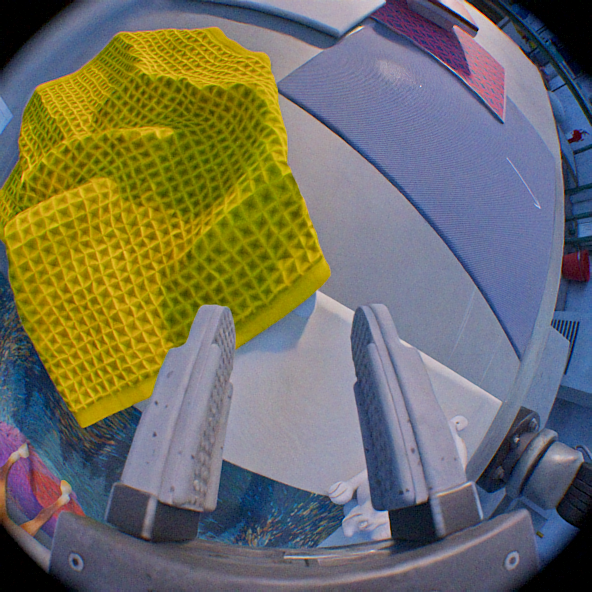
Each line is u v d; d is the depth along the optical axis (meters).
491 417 0.163
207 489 0.053
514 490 0.182
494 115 0.162
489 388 0.160
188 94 0.103
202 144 0.117
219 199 0.110
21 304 0.071
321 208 0.132
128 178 0.108
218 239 0.104
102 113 0.100
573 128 1.239
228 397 0.081
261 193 0.097
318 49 0.129
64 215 0.080
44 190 0.083
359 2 0.121
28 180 0.072
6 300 0.095
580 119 1.068
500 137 0.162
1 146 0.083
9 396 0.093
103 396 0.105
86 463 0.107
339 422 0.136
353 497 0.141
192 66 0.113
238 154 0.112
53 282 0.087
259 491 0.128
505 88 0.168
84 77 0.096
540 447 0.183
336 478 0.138
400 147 0.140
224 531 0.124
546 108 0.205
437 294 0.146
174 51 0.108
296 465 0.133
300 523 0.133
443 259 0.146
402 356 0.066
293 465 0.133
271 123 0.098
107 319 0.108
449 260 0.147
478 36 0.174
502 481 0.234
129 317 0.111
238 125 0.113
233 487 0.125
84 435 0.108
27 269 0.071
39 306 0.081
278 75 0.125
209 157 0.118
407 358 0.065
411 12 0.143
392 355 0.067
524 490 0.171
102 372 0.106
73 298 0.098
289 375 0.131
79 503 0.103
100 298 0.106
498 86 0.165
